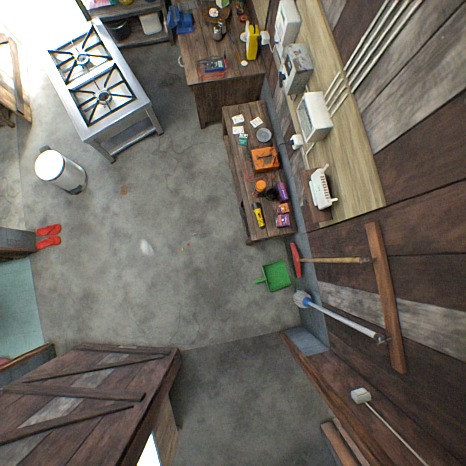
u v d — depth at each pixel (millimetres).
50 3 2814
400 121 732
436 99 588
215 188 2658
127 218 2614
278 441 2454
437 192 655
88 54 2100
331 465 2440
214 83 1999
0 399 1370
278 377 2513
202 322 2545
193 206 2639
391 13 653
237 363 2518
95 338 2506
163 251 2595
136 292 2555
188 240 2609
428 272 746
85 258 2571
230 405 2479
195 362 2510
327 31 954
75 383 1627
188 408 2467
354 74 894
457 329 660
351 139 1001
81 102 2168
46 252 2566
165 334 2527
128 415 1311
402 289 892
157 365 2036
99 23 2158
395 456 787
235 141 2126
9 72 2421
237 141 2126
